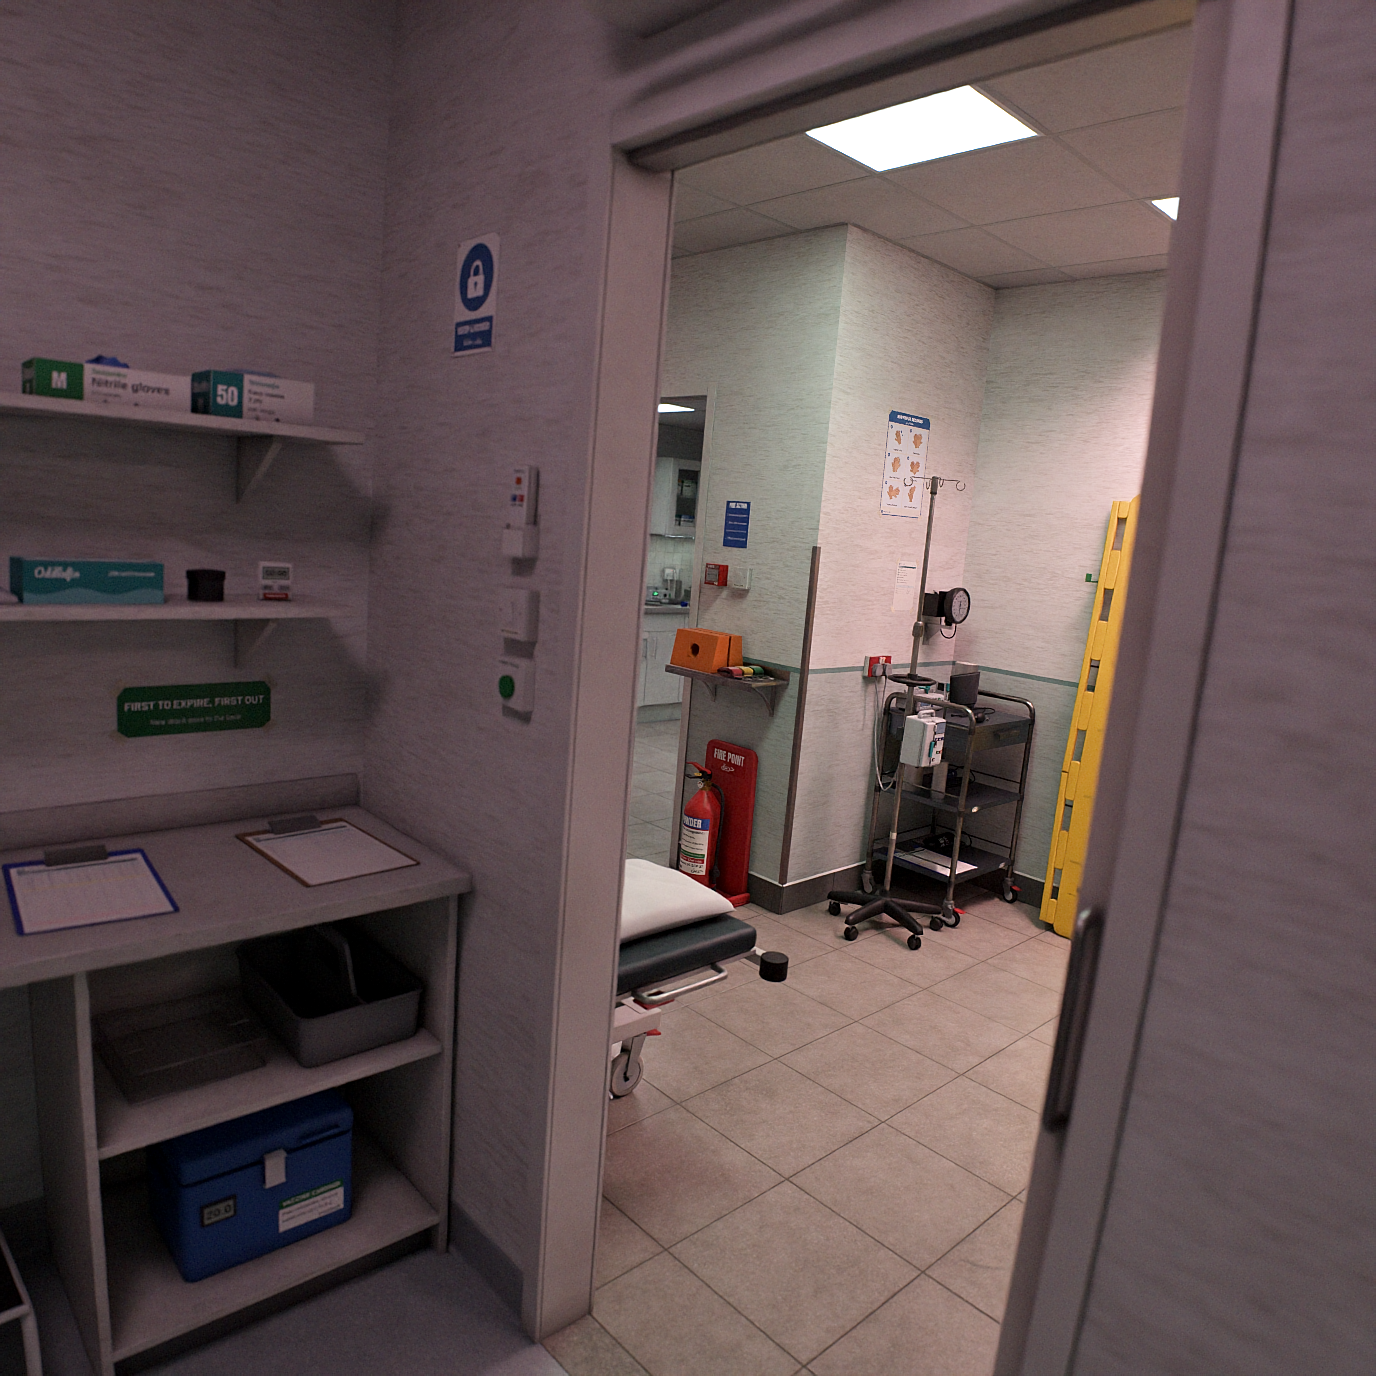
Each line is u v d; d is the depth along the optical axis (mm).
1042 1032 3154
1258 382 833
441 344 1854
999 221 3380
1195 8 905
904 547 4141
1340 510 792
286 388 1775
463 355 1794
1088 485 4031
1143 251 3539
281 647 2026
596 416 1519
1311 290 797
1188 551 876
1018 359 4228
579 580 1552
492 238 1704
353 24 1891
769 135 1327
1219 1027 883
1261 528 838
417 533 1957
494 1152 1864
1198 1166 900
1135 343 3851
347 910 1660
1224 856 875
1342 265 778
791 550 3849
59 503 1703
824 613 3852
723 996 3246
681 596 8372
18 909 1483
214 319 1824
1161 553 942
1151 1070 931
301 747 2092
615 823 1693
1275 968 845
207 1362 1662
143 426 1730
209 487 1873
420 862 1861
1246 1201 868
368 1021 1844
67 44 1577
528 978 1739
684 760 4354
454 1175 1990
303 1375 1660
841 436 3739
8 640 1684
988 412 4350
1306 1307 831
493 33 1680
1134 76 2242
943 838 4406
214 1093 1676
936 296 3999
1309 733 818
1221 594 866
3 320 1594
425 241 1884
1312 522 808
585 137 1503
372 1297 1855
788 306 3793
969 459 4367
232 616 1715
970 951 3765
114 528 1772
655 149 1430
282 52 1813
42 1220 1872
